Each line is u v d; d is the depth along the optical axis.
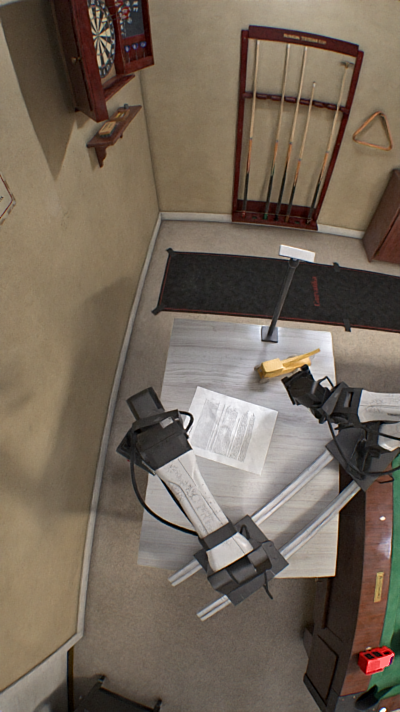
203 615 0.677
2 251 0.745
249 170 2.034
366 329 2.097
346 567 0.912
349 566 0.893
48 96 0.727
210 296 2.230
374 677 0.564
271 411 0.965
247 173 2.053
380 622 0.676
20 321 0.884
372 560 0.784
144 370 1.983
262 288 2.258
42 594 0.949
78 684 1.063
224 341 1.081
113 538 1.527
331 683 0.656
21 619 0.763
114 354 1.838
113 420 1.838
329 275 2.318
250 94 1.496
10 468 0.851
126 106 1.255
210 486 0.868
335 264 2.373
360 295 2.230
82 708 0.744
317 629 0.968
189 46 1.250
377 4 0.700
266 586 0.691
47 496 1.083
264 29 1.085
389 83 1.218
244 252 2.433
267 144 1.878
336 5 0.810
